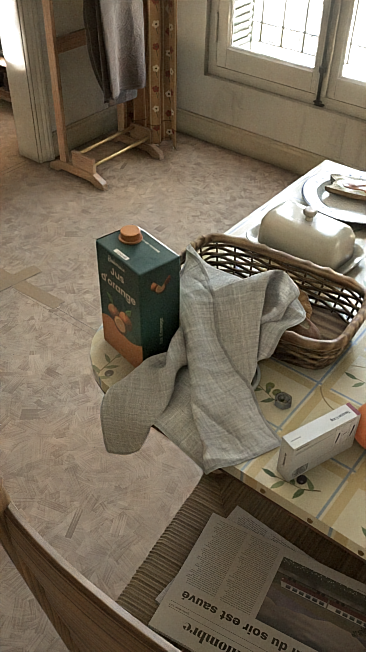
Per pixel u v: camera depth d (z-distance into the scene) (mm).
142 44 2530
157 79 2794
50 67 2548
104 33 2377
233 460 762
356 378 870
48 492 1607
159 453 1703
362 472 755
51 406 1820
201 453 776
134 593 956
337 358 898
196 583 956
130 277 776
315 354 895
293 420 813
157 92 2831
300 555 992
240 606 930
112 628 469
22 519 538
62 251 2394
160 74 2823
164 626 906
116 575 1446
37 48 2612
